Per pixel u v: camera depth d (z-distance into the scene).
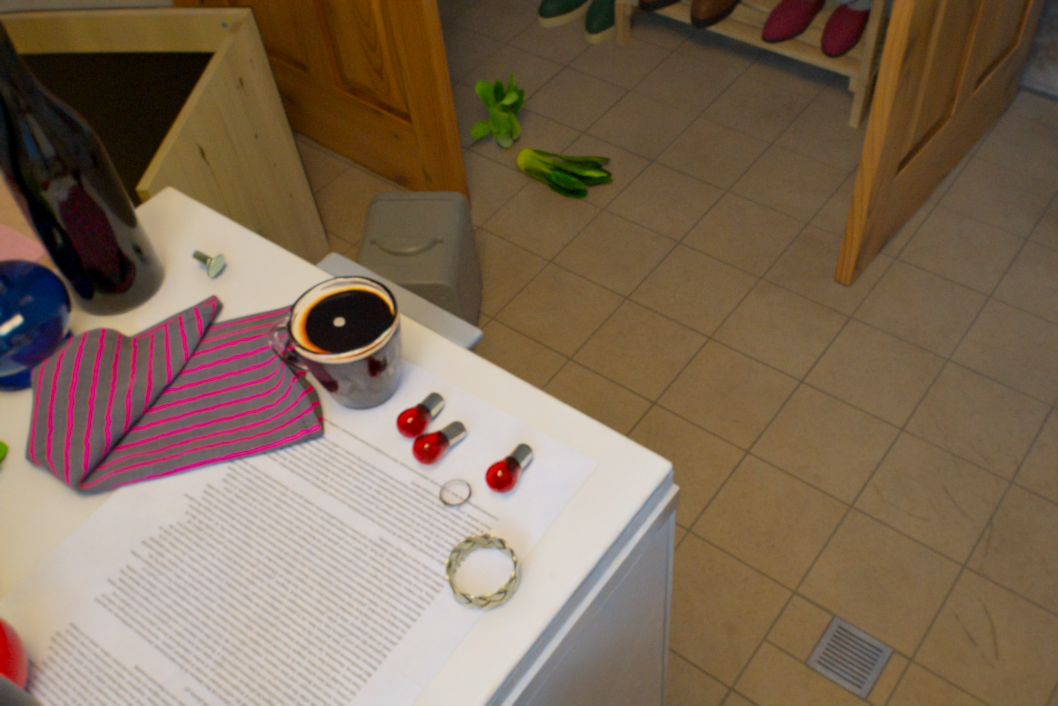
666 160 2.409
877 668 1.596
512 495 0.748
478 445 0.779
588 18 2.707
